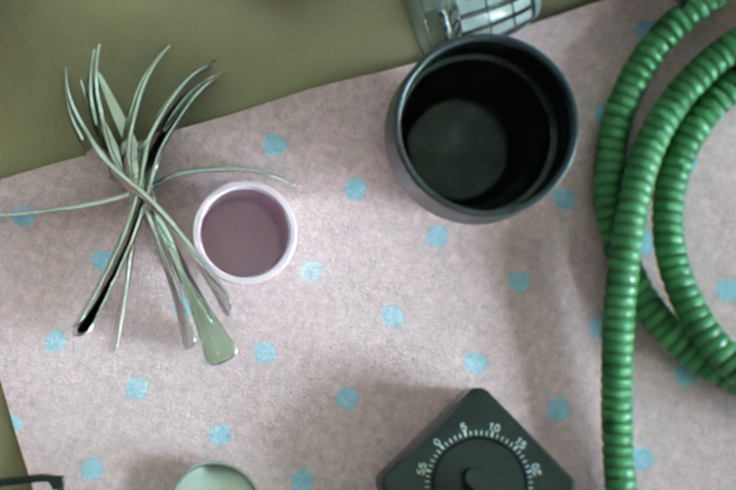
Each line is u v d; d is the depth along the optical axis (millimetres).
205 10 1048
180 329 1017
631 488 1009
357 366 1030
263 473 1025
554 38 1044
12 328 1030
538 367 1031
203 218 1010
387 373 1030
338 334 1031
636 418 1029
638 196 1008
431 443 996
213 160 1038
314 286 1033
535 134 999
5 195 1035
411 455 996
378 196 1037
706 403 1030
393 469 996
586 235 1036
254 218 1033
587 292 1034
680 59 1044
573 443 1028
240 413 1027
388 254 1035
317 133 1039
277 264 989
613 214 1021
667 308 1020
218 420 1027
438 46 946
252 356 1030
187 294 1018
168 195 1036
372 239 1035
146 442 1026
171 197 1036
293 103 1041
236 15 1048
